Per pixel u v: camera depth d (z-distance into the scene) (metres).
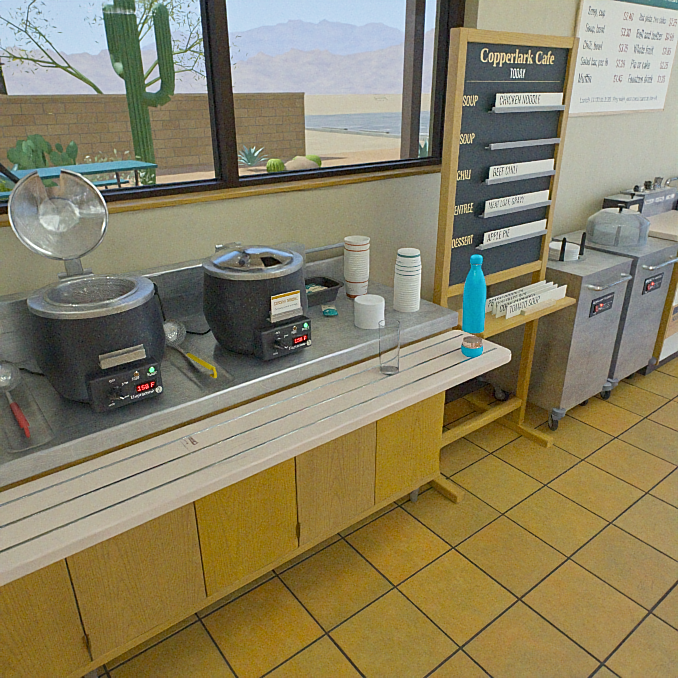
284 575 2.100
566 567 2.130
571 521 2.356
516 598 2.002
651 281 3.043
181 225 1.938
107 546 1.501
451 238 2.150
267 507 1.823
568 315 2.686
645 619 1.923
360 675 1.743
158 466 1.338
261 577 2.092
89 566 1.487
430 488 2.556
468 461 2.736
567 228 3.452
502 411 2.799
